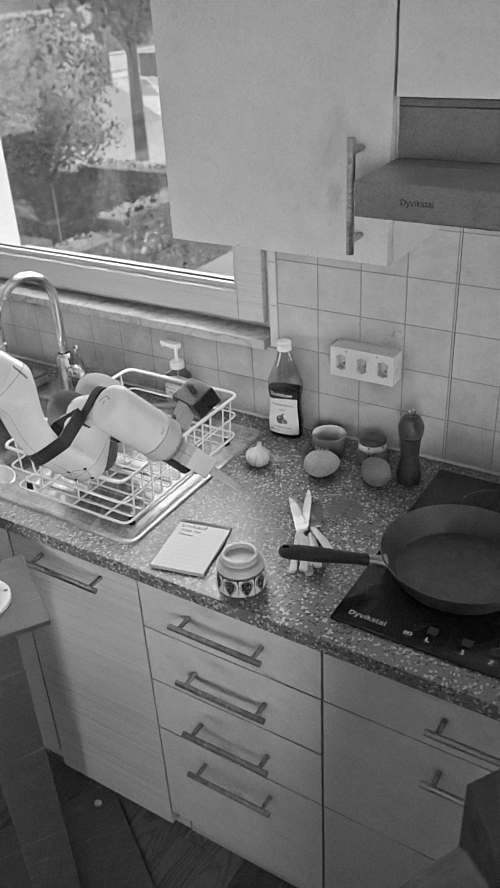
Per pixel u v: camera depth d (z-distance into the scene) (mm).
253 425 1965
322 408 1892
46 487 1736
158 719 1787
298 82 1198
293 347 1857
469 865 778
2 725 1595
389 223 1226
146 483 1737
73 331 2220
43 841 1788
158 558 1527
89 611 1726
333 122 1197
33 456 1230
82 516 1668
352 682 1388
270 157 1277
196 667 1612
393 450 1832
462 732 1303
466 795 775
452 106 1119
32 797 1715
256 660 1437
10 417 1209
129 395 1247
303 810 1642
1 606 1483
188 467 1299
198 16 1233
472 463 1747
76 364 2103
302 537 1533
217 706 1635
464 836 796
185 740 1758
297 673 1455
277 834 1735
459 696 1229
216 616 1503
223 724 1653
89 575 1664
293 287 1784
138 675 1739
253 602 1420
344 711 1434
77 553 1596
